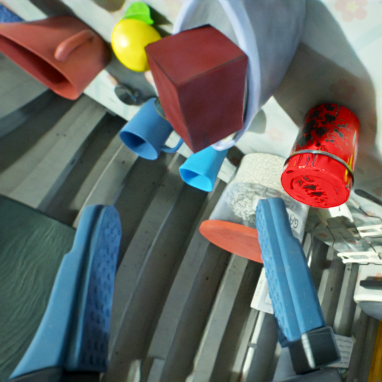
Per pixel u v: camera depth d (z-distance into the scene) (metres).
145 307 0.469
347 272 0.952
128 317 0.440
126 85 0.348
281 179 0.289
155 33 0.230
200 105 0.140
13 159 0.327
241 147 0.451
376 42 0.217
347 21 0.204
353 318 0.958
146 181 0.509
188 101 0.129
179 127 0.163
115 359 0.400
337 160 0.261
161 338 0.462
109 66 0.310
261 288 0.630
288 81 0.292
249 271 0.668
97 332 0.055
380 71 0.246
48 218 0.288
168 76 0.113
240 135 0.215
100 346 0.055
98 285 0.062
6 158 0.322
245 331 0.626
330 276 0.864
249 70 0.148
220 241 0.479
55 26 0.225
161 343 0.460
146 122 0.342
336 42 0.229
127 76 0.328
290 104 0.327
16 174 0.328
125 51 0.217
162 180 0.523
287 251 0.082
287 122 0.361
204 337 0.534
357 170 0.424
